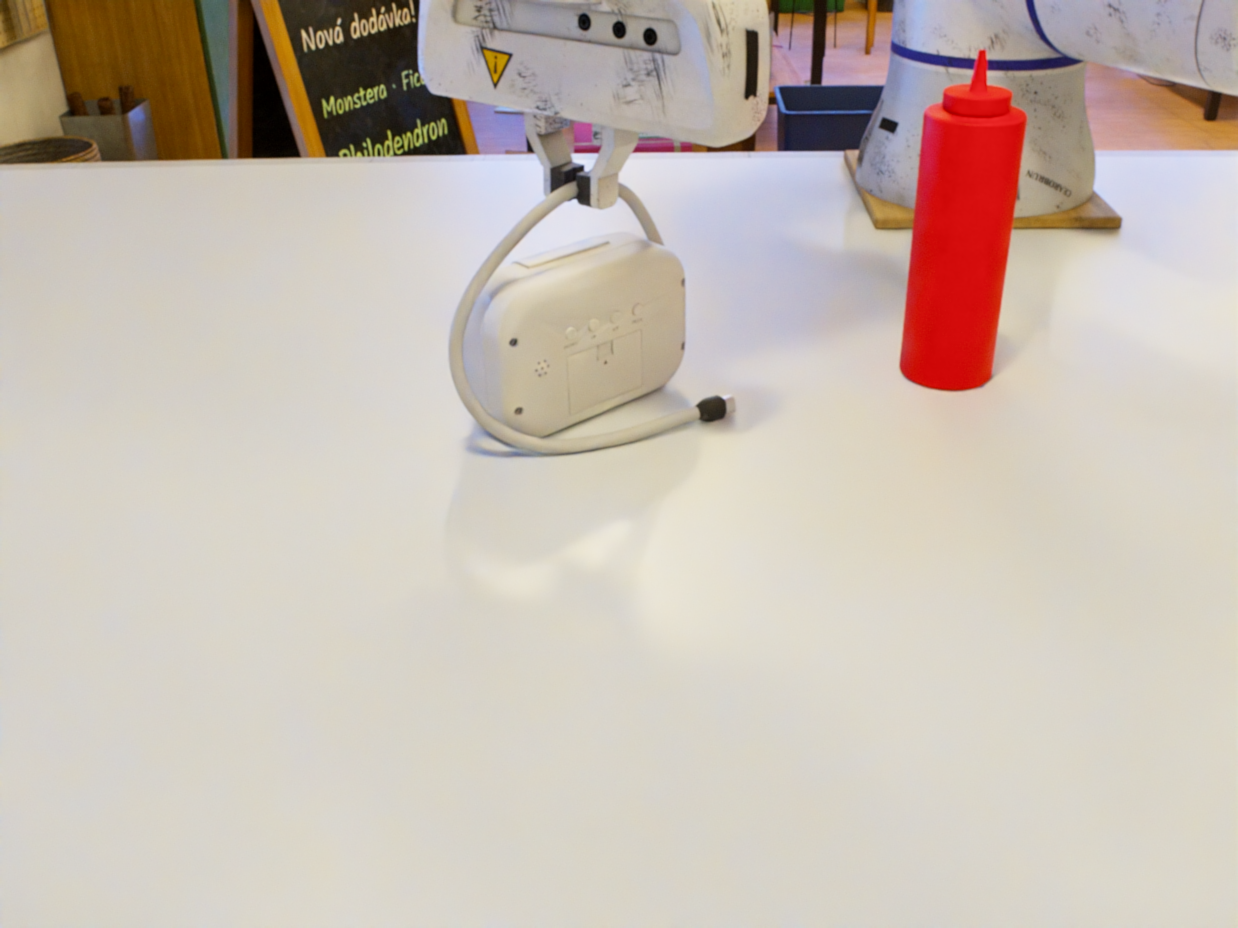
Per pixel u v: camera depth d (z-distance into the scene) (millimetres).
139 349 787
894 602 533
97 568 567
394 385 732
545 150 632
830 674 492
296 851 415
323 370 752
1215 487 611
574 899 396
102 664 505
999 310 699
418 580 555
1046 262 892
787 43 6086
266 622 529
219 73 3609
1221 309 811
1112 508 596
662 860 409
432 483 630
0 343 801
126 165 1181
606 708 477
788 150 3143
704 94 550
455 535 587
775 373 736
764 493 615
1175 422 673
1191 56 756
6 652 513
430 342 786
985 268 673
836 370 738
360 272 900
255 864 410
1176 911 385
